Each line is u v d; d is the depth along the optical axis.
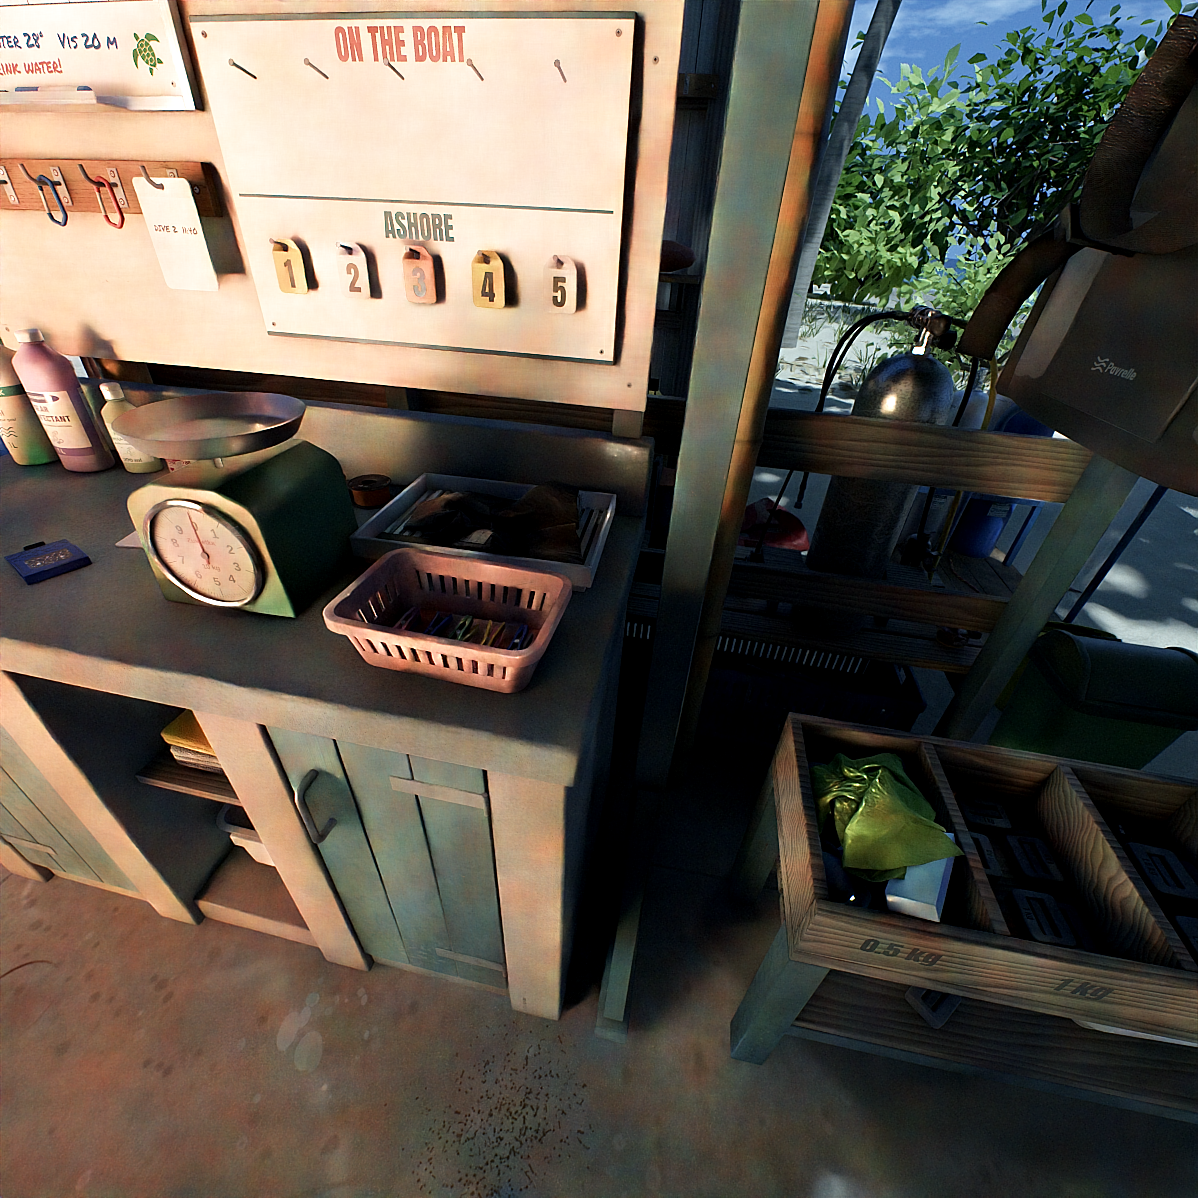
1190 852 0.872
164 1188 0.822
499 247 0.783
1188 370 0.439
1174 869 0.810
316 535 0.715
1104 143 0.504
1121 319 0.522
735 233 0.498
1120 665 1.293
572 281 0.775
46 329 1.016
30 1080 0.915
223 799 0.925
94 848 1.022
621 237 0.749
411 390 1.137
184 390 1.046
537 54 0.658
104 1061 0.945
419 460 1.009
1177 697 1.269
